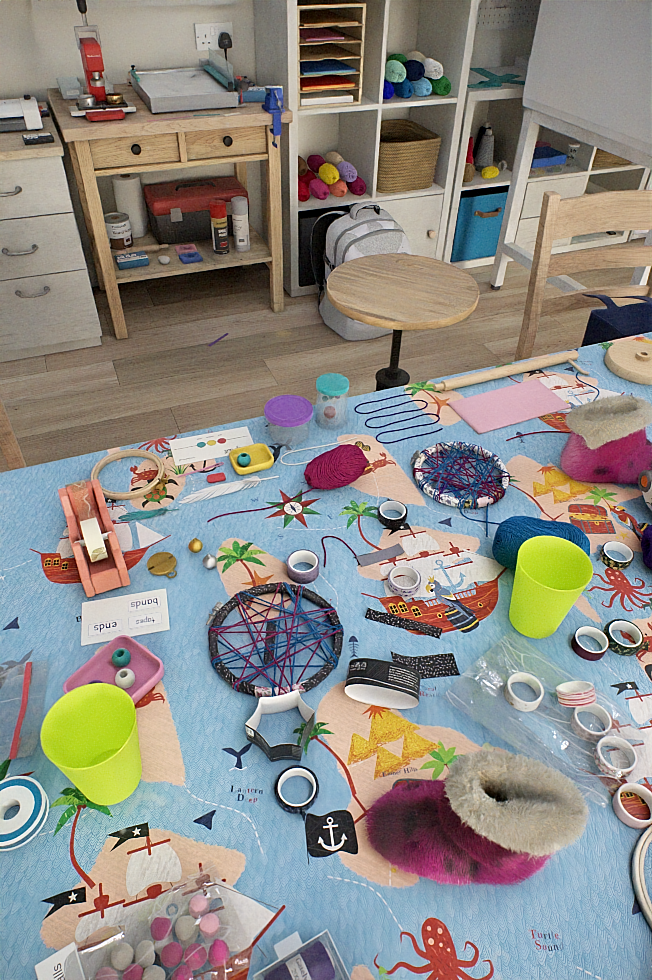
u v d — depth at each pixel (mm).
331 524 871
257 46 2591
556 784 520
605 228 1611
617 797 603
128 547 834
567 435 1021
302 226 2767
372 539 852
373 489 922
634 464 913
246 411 2318
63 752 583
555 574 748
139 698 674
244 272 3131
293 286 2923
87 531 756
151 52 2518
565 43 2294
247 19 2565
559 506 905
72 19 2367
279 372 2504
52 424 2241
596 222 1591
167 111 2232
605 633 739
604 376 1146
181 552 830
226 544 841
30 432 2207
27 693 681
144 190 2727
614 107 2189
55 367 2499
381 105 2564
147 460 958
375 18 2428
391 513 888
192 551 821
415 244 3018
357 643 736
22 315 2387
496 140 3135
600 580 810
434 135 2821
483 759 526
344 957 522
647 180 3285
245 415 2300
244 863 570
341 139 2936
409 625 755
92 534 756
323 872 566
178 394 2385
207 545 839
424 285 1327
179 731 657
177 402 2349
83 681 690
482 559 831
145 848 577
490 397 1088
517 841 493
